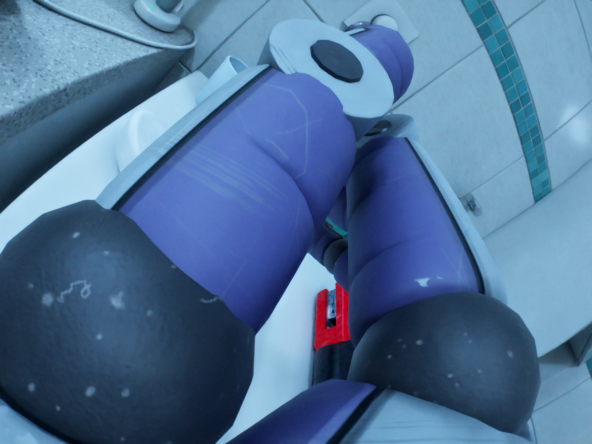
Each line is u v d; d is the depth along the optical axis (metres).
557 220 0.417
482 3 0.307
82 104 0.210
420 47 0.365
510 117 0.398
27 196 0.112
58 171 0.133
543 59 0.327
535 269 0.406
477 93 0.388
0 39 0.117
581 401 0.285
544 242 0.420
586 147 0.391
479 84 0.379
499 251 0.499
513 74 0.356
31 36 0.141
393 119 0.059
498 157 0.444
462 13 0.323
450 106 0.408
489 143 0.432
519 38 0.321
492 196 0.493
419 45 0.364
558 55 0.314
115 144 0.179
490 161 0.451
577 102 0.348
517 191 0.479
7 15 0.127
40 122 0.159
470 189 0.490
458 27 0.337
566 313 0.302
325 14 0.358
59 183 0.130
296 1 0.352
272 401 0.156
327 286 0.302
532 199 0.484
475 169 0.465
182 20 0.376
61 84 0.150
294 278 0.261
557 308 0.323
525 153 0.430
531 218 0.476
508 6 0.297
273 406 0.154
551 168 0.436
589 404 0.254
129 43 0.239
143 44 0.259
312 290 0.273
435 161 0.467
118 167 0.171
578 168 0.422
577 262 0.334
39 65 0.140
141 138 0.160
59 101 0.160
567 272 0.343
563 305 0.316
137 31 0.263
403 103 0.418
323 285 0.296
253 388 0.153
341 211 0.087
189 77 0.323
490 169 0.461
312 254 0.113
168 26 0.307
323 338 0.214
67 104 0.177
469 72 0.372
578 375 0.348
